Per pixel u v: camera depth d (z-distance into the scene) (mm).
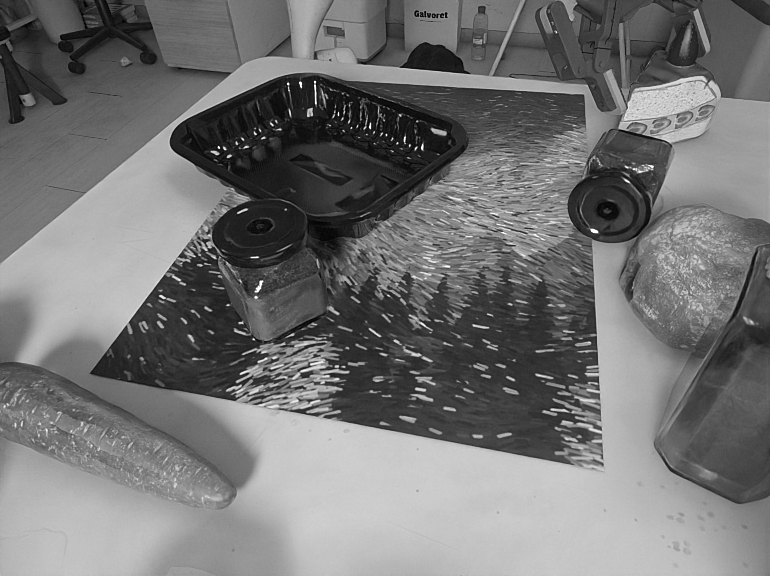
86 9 2899
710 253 294
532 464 273
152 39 2750
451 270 376
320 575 241
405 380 312
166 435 266
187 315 357
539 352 322
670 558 239
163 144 524
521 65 2320
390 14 2564
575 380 307
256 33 2367
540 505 259
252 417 301
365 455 281
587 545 245
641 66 2160
